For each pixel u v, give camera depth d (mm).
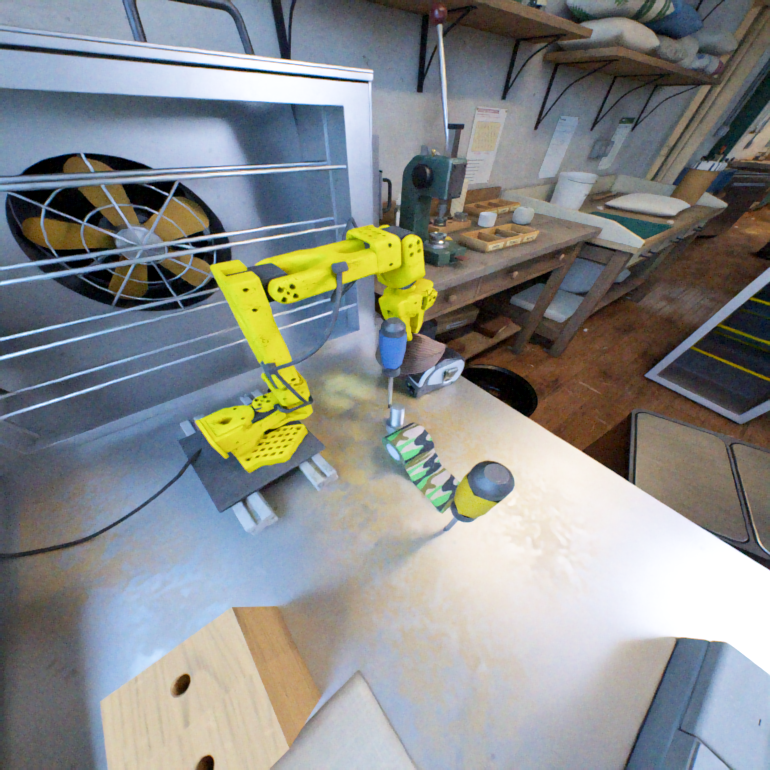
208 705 163
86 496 355
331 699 237
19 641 258
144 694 165
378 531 335
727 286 2807
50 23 537
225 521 338
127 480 371
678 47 1283
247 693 166
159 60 237
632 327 2190
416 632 270
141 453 400
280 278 230
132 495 357
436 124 1112
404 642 265
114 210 430
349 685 243
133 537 323
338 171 405
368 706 235
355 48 822
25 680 241
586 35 1011
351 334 600
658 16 1109
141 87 241
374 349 593
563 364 1832
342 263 237
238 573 300
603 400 1605
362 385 513
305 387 333
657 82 1701
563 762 218
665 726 218
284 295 234
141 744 152
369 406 477
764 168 3759
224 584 293
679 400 1621
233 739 154
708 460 804
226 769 147
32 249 431
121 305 496
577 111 1535
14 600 279
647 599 294
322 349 577
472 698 241
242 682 170
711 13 1675
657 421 904
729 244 3818
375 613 280
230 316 611
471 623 276
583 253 1468
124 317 498
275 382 298
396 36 861
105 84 229
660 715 227
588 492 377
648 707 240
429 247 911
